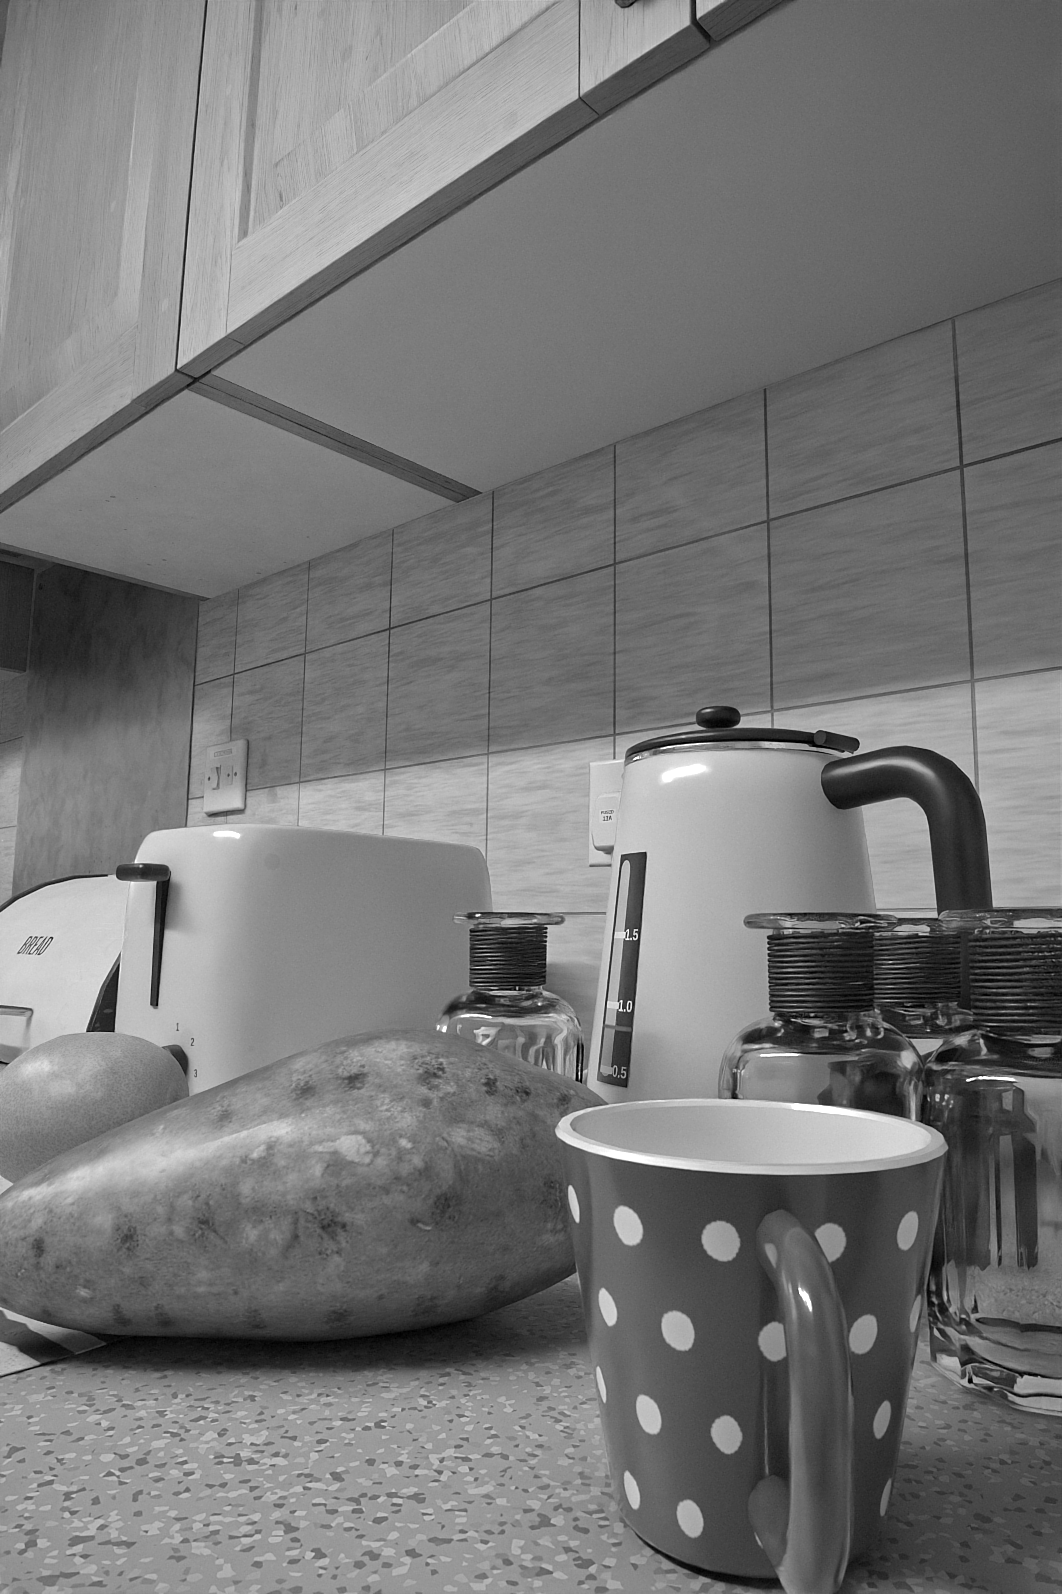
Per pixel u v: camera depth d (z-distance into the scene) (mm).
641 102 539
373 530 1130
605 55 528
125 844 1450
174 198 847
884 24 487
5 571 1744
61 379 985
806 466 794
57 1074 442
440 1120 298
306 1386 275
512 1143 306
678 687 853
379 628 1124
